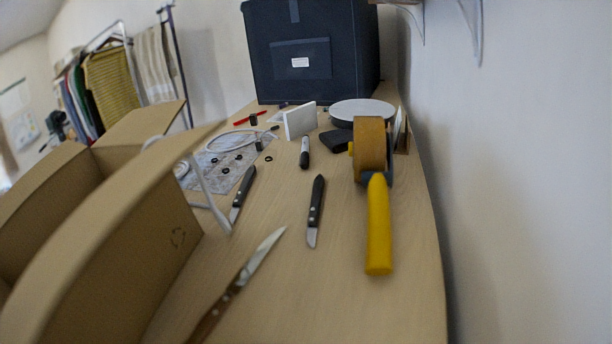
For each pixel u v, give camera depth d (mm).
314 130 628
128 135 288
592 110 52
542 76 95
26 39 1125
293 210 370
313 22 648
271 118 749
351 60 673
